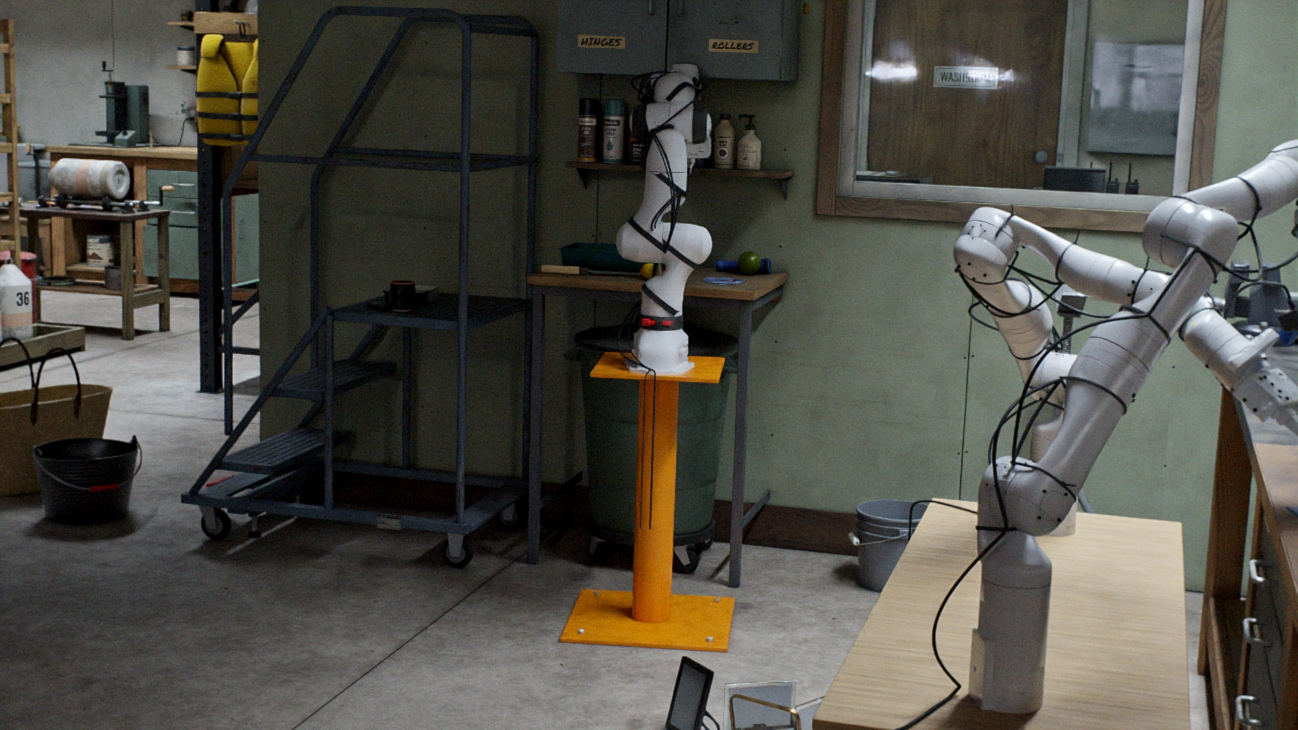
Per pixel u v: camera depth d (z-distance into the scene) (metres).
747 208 5.483
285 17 5.807
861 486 5.525
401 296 5.223
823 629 4.824
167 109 11.350
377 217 5.831
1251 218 2.416
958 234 5.318
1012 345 3.023
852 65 5.355
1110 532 3.203
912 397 5.436
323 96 5.815
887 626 2.618
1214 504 4.474
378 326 5.793
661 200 4.590
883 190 5.390
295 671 4.359
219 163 7.708
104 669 4.328
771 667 4.505
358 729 3.999
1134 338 2.256
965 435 5.410
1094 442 2.245
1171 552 3.081
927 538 3.119
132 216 9.062
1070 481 2.232
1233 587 4.494
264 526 5.672
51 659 4.385
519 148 5.657
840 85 5.331
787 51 5.191
